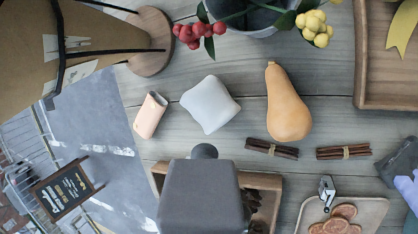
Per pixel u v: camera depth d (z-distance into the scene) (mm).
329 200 246
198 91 229
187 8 240
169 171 71
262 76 251
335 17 173
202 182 66
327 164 271
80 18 128
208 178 68
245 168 339
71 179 1887
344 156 232
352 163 251
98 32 156
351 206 273
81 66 154
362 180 254
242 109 288
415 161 168
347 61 193
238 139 316
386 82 175
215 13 155
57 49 113
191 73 291
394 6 125
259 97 268
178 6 242
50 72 117
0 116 89
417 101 160
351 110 219
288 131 209
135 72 316
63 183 1797
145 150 427
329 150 254
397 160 188
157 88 331
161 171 373
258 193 321
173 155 397
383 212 247
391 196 239
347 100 216
